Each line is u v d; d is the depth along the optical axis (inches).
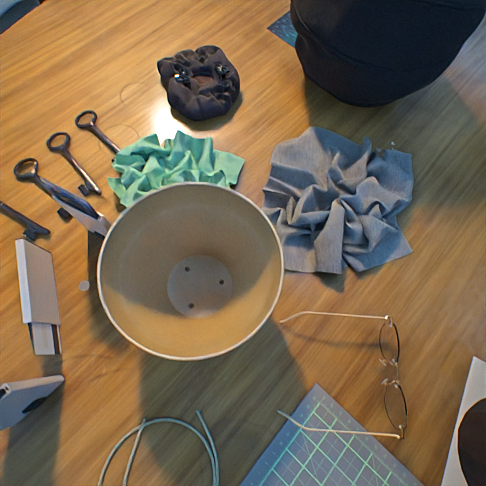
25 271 13.75
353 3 14.77
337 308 16.51
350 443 14.33
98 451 13.74
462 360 16.00
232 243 15.89
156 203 13.66
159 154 18.74
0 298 15.65
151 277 15.37
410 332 16.31
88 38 21.87
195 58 20.34
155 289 15.43
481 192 19.53
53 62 20.95
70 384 14.54
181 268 16.53
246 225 14.57
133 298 13.85
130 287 13.93
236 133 19.92
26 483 13.26
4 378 14.48
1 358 14.75
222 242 16.15
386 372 15.57
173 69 19.55
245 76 21.60
